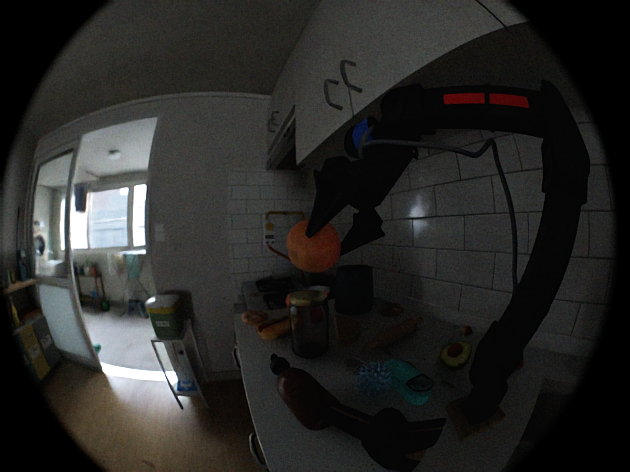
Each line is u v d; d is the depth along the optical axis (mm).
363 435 129
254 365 366
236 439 632
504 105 99
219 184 1201
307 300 390
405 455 91
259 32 630
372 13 220
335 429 191
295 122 726
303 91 632
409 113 205
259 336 481
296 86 701
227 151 1209
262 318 591
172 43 506
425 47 164
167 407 723
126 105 808
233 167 1233
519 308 110
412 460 83
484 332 336
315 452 148
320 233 263
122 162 1782
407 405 212
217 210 1202
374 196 250
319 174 232
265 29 613
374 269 811
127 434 305
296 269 1416
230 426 729
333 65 418
